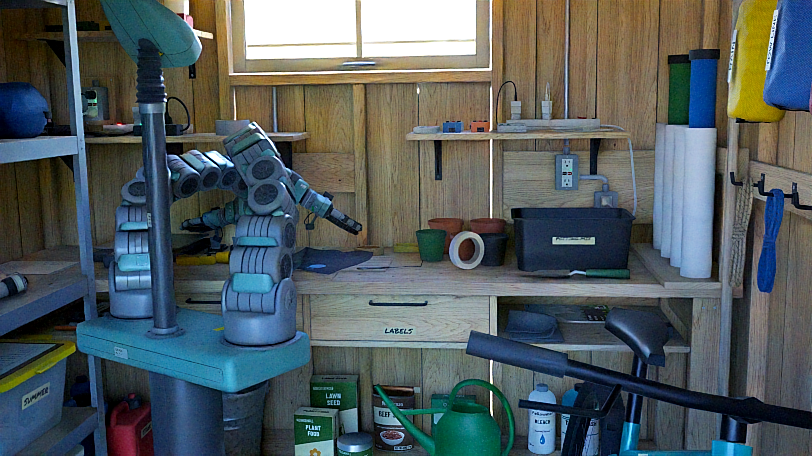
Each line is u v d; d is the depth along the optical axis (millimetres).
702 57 2157
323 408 2656
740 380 2438
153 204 1889
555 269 2427
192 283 2403
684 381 2796
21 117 2137
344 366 3031
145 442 2690
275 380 3068
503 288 2307
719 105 2672
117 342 1976
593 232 2391
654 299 2783
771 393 2162
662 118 2777
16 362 2162
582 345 2360
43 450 2157
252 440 2702
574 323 2581
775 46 1536
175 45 1843
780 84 1517
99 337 2017
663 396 1036
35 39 2743
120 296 2083
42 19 2943
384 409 2788
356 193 2879
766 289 1822
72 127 2338
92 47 2951
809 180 1718
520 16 2777
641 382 1042
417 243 2838
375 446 2823
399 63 2829
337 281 2357
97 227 3052
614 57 2764
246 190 2556
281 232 1878
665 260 2486
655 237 2671
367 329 2422
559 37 2773
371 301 2393
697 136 2188
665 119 2776
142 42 1840
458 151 2867
